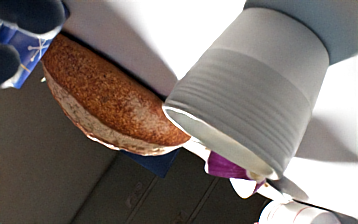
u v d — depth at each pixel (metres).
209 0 0.186
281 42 0.149
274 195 0.633
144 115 0.462
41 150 1.621
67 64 0.443
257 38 0.151
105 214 2.066
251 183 0.378
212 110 0.141
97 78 0.443
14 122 1.412
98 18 0.331
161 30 0.267
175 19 0.234
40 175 1.690
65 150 1.769
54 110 1.580
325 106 0.217
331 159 0.304
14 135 1.442
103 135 0.485
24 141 1.505
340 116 0.217
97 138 0.496
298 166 0.397
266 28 0.152
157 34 0.280
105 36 0.376
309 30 0.154
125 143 0.494
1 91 1.292
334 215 0.531
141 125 0.465
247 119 0.138
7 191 1.544
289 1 0.147
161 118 0.476
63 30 0.475
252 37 0.152
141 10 0.253
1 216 1.576
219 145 0.197
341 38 0.147
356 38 0.141
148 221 1.984
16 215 1.663
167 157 1.292
